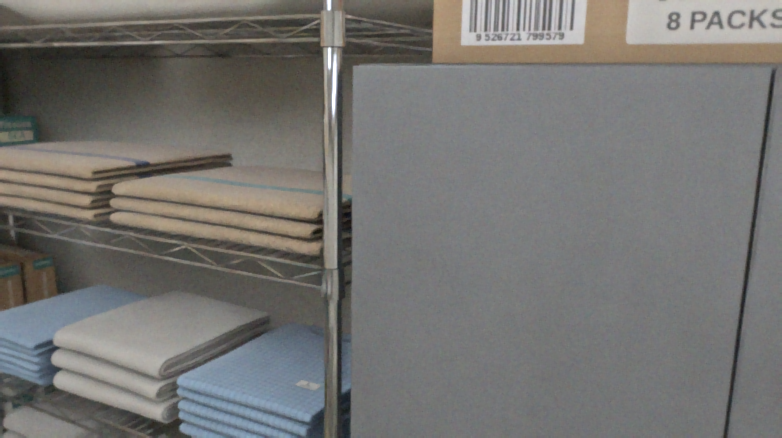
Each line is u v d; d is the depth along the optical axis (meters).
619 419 0.709
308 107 1.403
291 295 1.514
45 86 1.809
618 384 0.703
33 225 1.944
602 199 0.678
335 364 0.887
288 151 1.448
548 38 0.755
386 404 0.854
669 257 0.656
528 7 0.759
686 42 0.692
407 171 0.781
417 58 1.263
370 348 0.851
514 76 0.700
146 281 1.746
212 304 1.408
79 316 1.418
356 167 0.814
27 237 1.969
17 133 1.667
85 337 1.223
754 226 0.631
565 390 0.732
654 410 0.689
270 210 0.932
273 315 1.551
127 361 1.157
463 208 0.754
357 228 0.829
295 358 1.181
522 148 0.709
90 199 1.102
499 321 0.757
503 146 0.719
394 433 0.856
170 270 1.694
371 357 0.853
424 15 1.118
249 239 0.962
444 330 0.794
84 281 1.873
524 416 0.762
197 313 1.351
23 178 1.174
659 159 0.645
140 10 0.965
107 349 1.185
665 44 0.701
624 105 0.652
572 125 0.680
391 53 1.287
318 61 1.371
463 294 0.773
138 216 1.066
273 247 0.945
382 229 0.811
